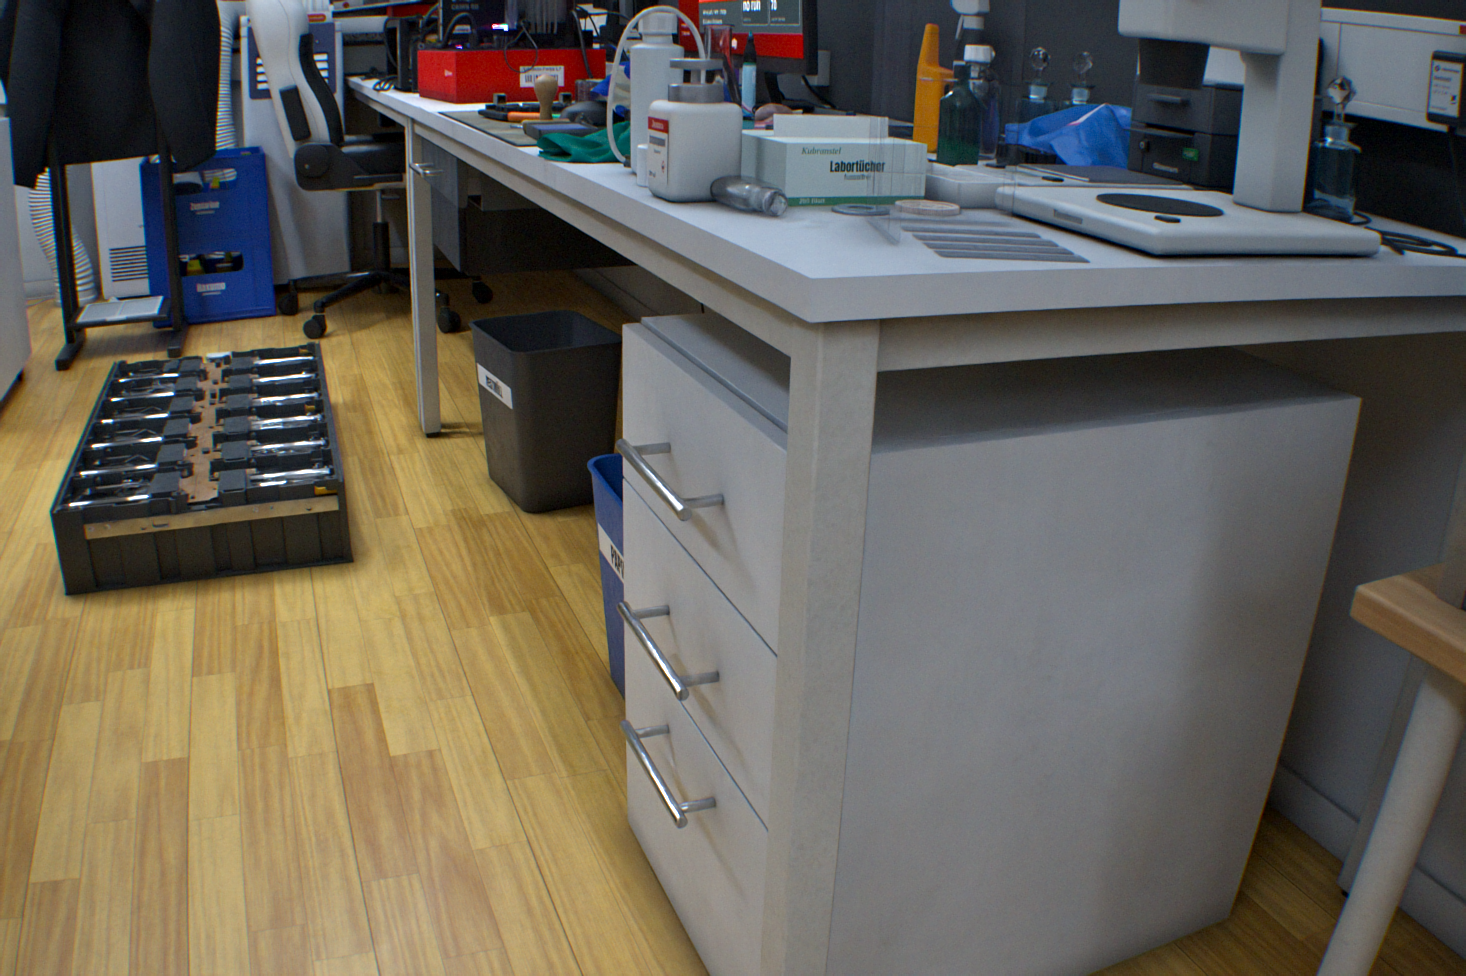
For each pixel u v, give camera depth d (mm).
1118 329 772
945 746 923
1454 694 685
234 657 1676
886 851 941
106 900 1156
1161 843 1087
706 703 1032
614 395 2212
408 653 1716
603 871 1278
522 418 2141
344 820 1336
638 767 1278
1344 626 1267
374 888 1226
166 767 1403
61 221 3113
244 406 2320
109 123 3131
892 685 879
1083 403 927
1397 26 1011
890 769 909
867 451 716
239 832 1296
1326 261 815
